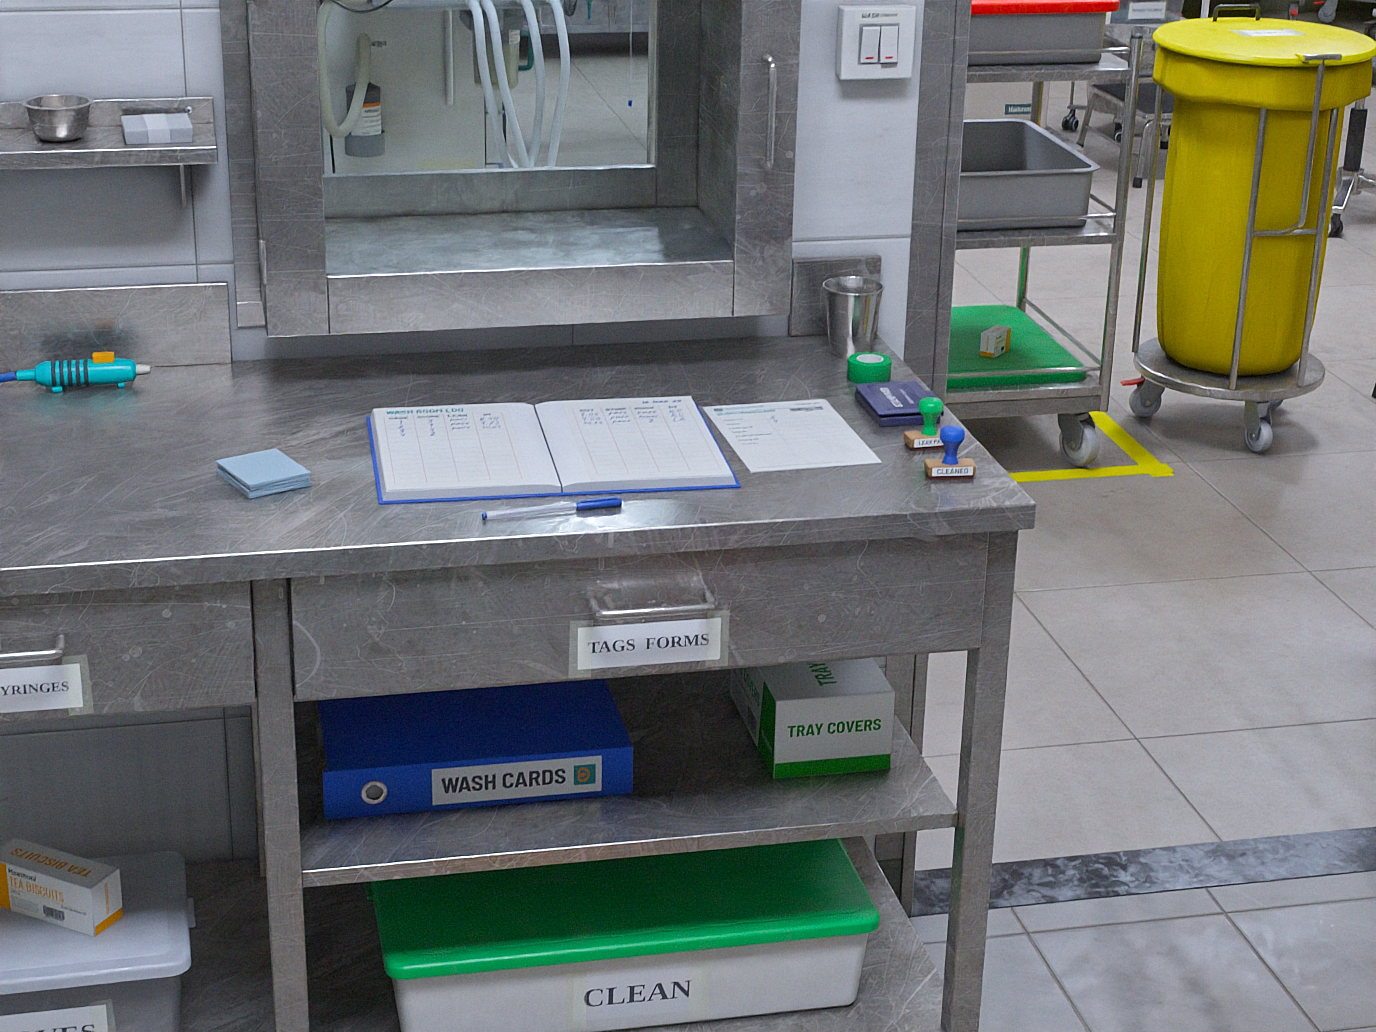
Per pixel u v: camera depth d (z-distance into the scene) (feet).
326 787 8.388
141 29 8.682
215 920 9.559
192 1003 9.009
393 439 8.308
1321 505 15.872
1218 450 16.827
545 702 8.908
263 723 7.779
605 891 9.020
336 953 9.352
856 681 8.830
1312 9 33.886
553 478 8.011
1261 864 11.423
